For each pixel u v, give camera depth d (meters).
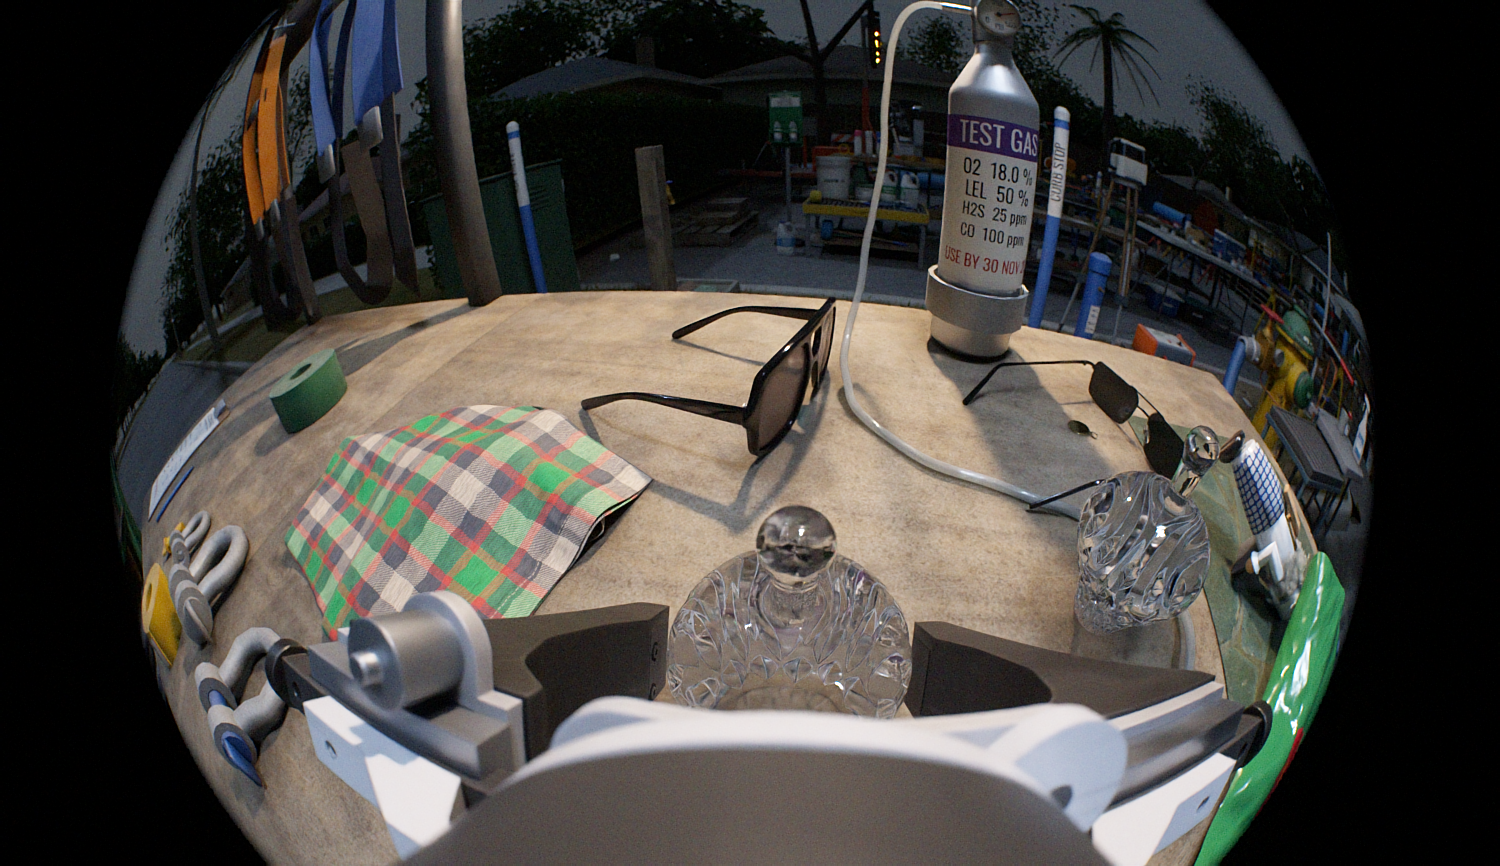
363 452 0.249
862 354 0.361
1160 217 5.274
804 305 0.448
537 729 0.053
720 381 0.336
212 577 0.143
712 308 0.452
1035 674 0.066
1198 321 2.728
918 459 0.257
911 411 0.295
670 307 0.462
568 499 0.220
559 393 0.338
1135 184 1.304
